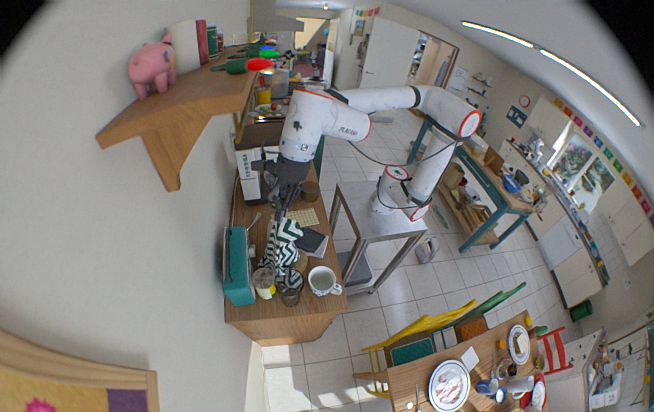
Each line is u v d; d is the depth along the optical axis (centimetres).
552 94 134.2
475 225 194.7
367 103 45.3
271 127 74.6
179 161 30.0
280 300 74.0
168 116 15.7
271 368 139.3
